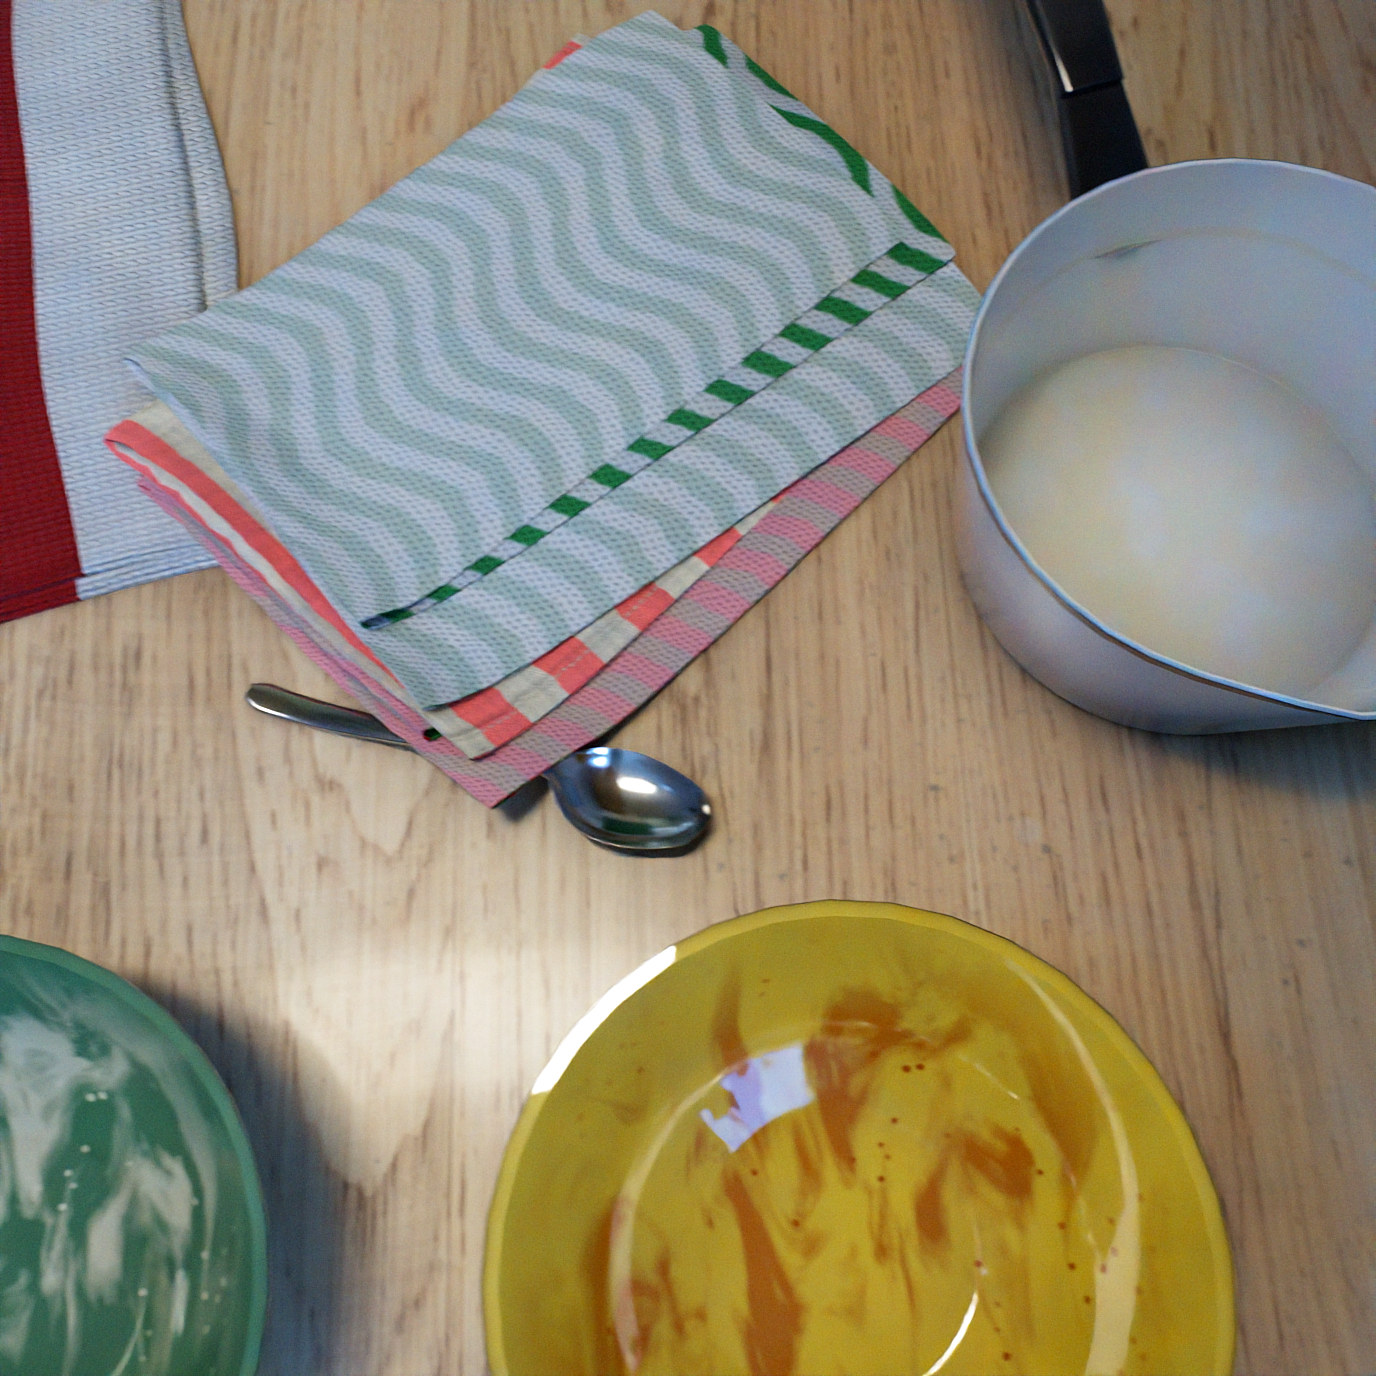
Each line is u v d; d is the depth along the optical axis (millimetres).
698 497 400
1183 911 368
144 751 388
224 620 400
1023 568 326
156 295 428
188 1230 330
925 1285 330
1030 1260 326
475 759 364
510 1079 358
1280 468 405
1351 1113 351
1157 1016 360
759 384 408
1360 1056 356
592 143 434
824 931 316
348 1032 363
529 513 394
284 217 443
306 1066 360
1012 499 404
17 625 401
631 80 442
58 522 404
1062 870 372
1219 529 400
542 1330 297
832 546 404
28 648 398
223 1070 360
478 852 377
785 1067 341
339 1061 360
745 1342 327
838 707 388
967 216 438
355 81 460
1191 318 406
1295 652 387
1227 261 385
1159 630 390
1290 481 404
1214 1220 291
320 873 376
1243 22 460
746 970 321
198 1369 311
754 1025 335
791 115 442
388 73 460
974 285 430
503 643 384
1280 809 376
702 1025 328
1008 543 325
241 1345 290
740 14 465
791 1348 327
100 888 376
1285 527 399
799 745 385
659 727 387
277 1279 344
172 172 442
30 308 426
